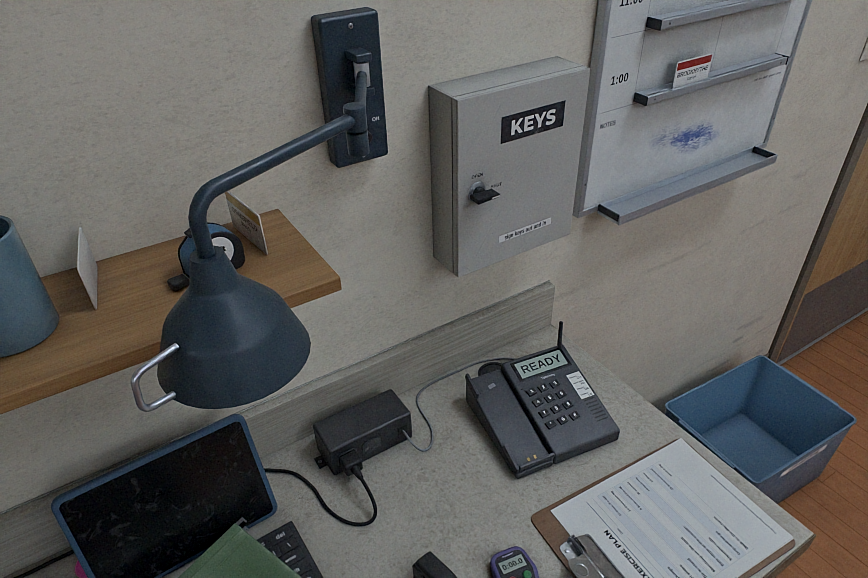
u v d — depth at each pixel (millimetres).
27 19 603
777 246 1775
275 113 783
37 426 820
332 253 940
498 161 923
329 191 882
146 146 720
